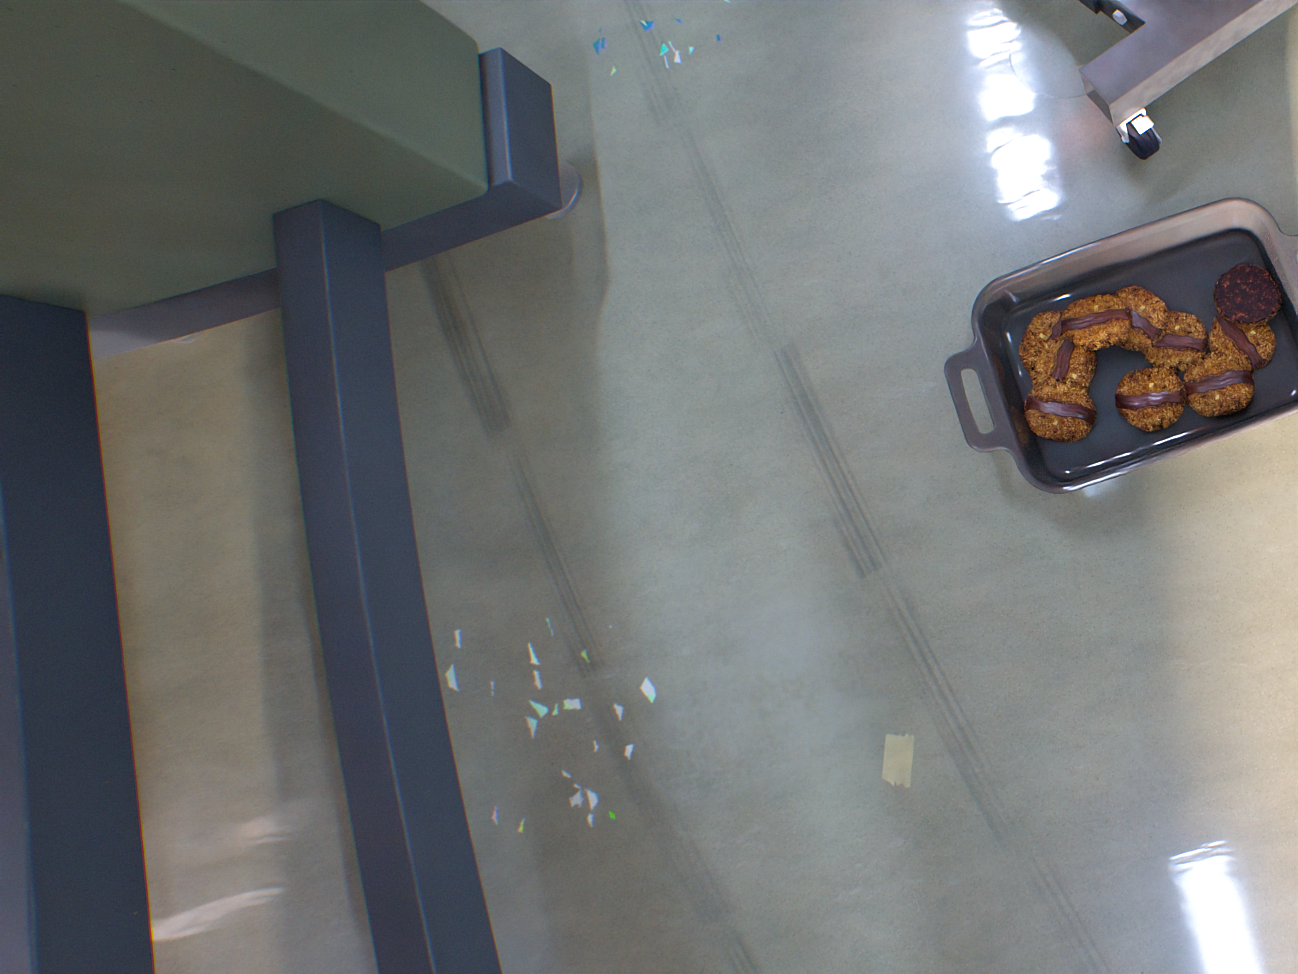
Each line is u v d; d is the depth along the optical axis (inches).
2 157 28.19
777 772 43.06
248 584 44.42
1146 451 43.73
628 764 43.15
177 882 42.64
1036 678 43.45
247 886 42.57
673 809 42.88
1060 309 44.65
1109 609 43.77
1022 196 46.08
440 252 42.06
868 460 44.71
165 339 41.71
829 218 46.12
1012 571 44.02
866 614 43.88
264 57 27.54
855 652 43.68
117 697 34.84
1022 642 43.65
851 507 44.46
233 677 43.85
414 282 46.22
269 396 45.62
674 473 44.77
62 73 25.66
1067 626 43.71
